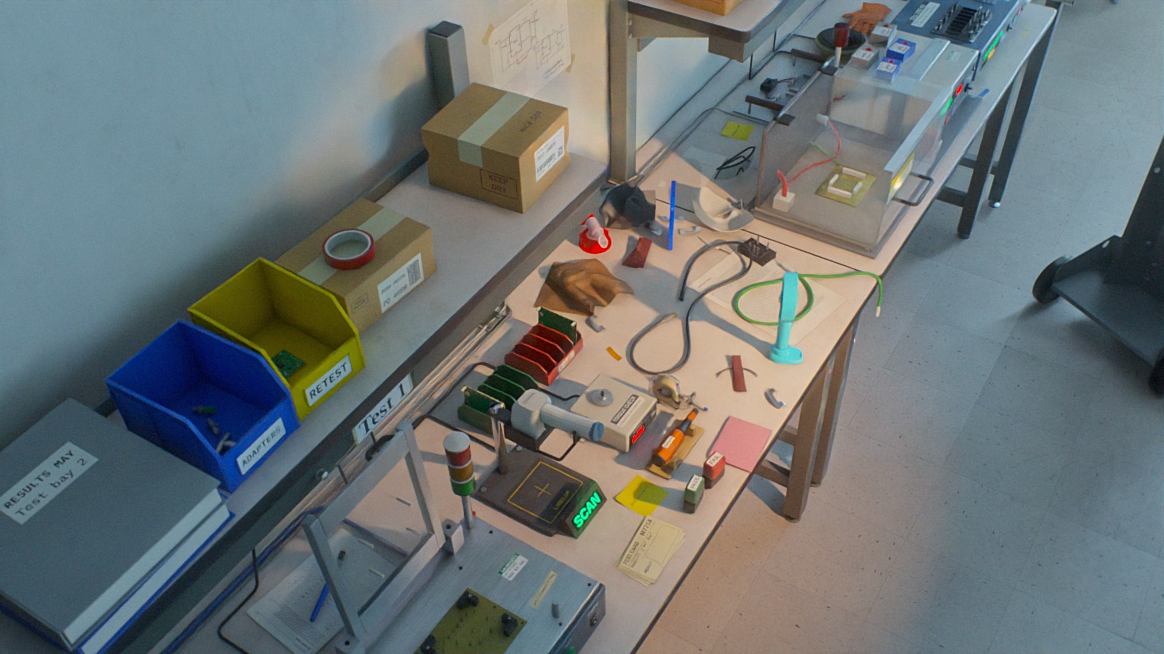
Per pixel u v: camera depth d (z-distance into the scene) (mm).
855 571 2980
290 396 1496
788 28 3366
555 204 1898
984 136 3693
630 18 2490
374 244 1673
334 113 1837
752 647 2823
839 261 2556
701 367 2319
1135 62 4850
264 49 1650
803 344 2359
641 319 2434
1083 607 2876
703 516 2037
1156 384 3337
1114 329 3452
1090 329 3633
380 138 1967
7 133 1340
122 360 1635
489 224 1863
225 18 1564
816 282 2505
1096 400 3403
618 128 2698
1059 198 4154
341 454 1593
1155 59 4863
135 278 1598
